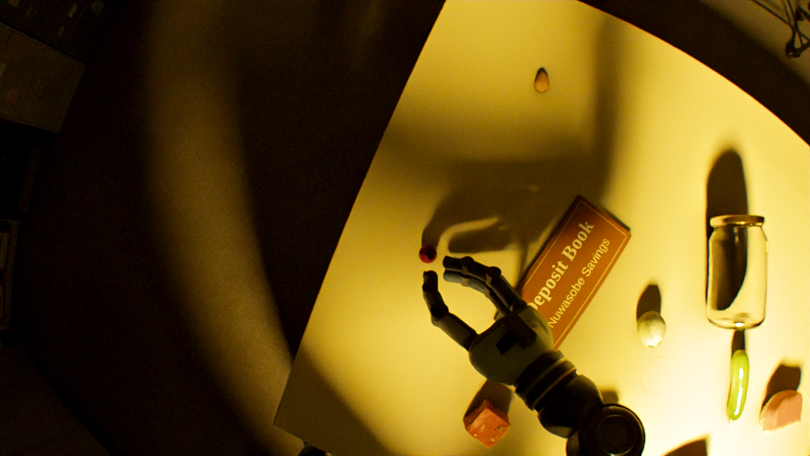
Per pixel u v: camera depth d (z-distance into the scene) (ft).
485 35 1.526
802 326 1.243
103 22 4.707
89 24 4.401
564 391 0.879
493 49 1.519
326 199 4.094
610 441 0.740
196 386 4.198
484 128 1.507
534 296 1.429
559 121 1.472
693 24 3.660
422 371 1.488
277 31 4.303
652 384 1.364
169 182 4.380
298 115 4.190
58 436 3.442
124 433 4.354
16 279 4.932
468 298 1.482
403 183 1.535
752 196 1.336
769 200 1.319
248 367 4.116
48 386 4.211
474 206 1.497
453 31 1.544
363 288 1.532
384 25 4.130
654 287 1.389
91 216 4.579
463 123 1.518
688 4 3.674
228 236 4.221
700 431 1.308
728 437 1.277
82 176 4.662
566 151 1.463
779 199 1.308
